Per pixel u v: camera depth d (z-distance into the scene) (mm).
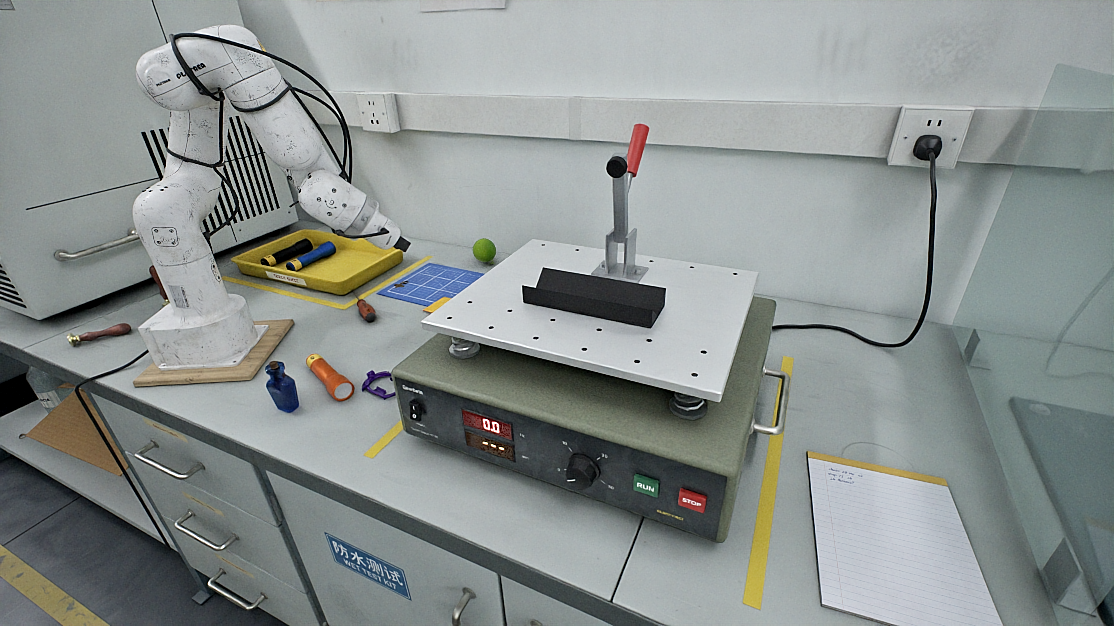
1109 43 707
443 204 1331
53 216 983
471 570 675
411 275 1178
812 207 957
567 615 623
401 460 677
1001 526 563
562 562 541
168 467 942
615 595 509
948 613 480
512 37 1058
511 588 651
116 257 1087
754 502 600
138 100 1070
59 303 1016
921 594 496
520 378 620
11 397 2171
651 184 1069
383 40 1192
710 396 503
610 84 1015
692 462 500
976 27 755
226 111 841
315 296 1105
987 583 508
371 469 665
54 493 1703
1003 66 762
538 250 825
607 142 1070
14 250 944
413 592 783
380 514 629
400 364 654
